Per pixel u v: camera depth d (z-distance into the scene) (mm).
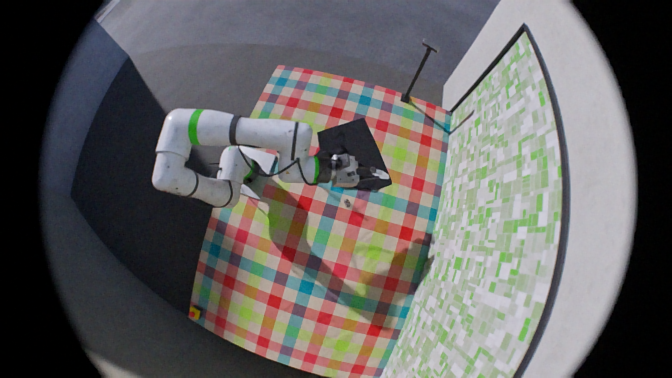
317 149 1208
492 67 760
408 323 971
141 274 1775
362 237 1115
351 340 1001
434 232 1097
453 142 1150
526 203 473
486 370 345
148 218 1914
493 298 482
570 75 409
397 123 1244
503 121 664
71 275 747
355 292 1058
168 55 2434
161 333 1195
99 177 2015
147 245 1851
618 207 199
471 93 995
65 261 780
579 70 342
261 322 1016
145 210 1932
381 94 1284
